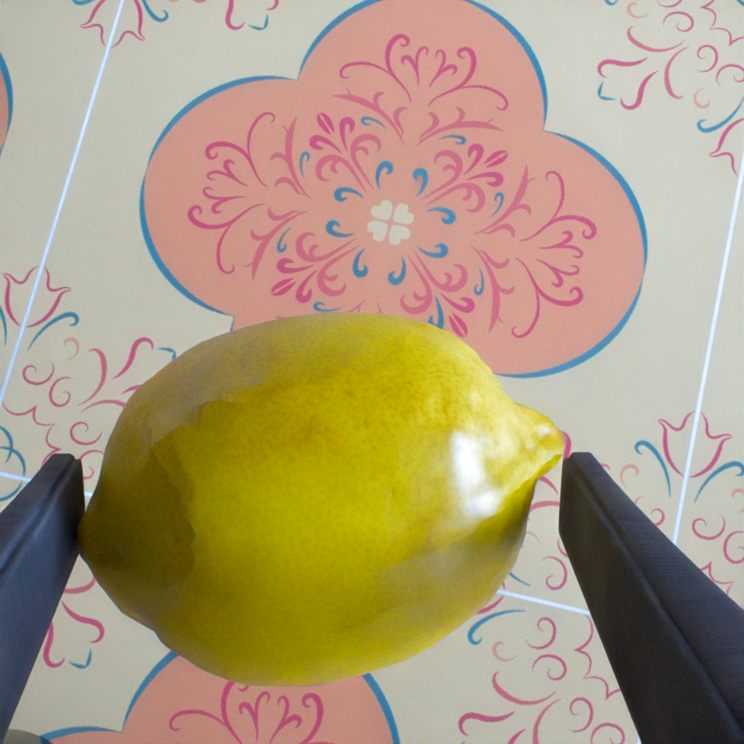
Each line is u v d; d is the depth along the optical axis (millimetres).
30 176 421
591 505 160
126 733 378
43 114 426
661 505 388
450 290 407
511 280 407
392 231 412
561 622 381
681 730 119
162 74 428
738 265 405
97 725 379
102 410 401
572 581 384
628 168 414
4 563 138
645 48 424
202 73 427
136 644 384
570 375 399
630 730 373
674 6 427
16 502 155
